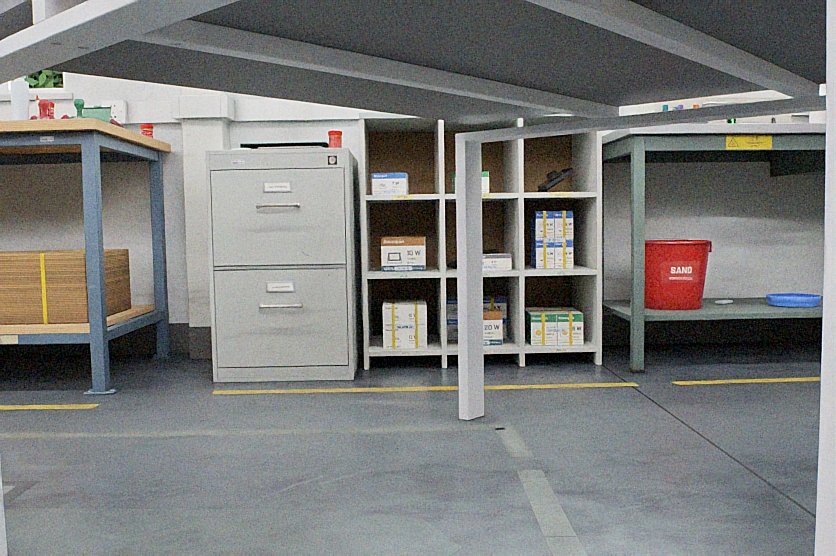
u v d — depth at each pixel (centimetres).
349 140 301.3
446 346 267.0
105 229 302.0
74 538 123.4
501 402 214.7
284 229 245.3
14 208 300.6
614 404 209.6
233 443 178.0
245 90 141.6
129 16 72.2
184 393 232.6
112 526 128.4
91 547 119.8
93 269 230.5
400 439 179.4
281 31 99.0
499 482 148.4
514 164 272.2
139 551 118.3
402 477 152.4
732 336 309.3
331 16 92.3
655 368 259.3
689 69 127.9
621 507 133.9
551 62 121.3
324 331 248.0
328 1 86.0
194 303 292.8
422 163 300.9
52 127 223.2
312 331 247.9
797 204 306.6
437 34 102.2
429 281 304.4
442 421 195.2
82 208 301.2
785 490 139.9
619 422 190.8
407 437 181.0
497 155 301.2
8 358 300.3
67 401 223.4
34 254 238.1
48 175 299.9
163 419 201.2
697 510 131.5
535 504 136.2
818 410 197.7
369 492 144.1
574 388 230.8
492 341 274.6
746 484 143.8
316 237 245.7
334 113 297.9
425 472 155.2
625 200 305.1
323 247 246.0
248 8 88.1
